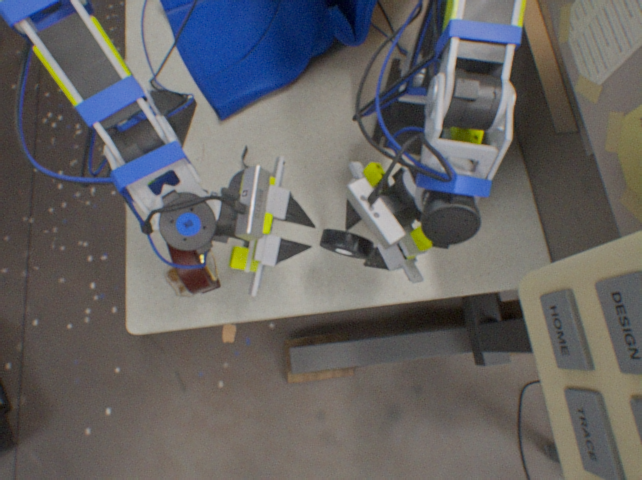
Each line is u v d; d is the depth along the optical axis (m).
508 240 0.797
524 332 0.960
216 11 0.919
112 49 0.464
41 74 1.768
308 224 0.619
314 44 0.815
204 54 0.899
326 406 1.422
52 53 0.449
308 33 0.804
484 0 0.427
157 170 0.457
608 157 0.434
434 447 1.388
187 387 1.439
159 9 0.940
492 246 0.794
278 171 0.591
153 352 1.470
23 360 1.464
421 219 0.448
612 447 0.143
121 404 1.426
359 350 1.296
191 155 0.846
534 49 0.603
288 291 0.773
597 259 0.144
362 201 0.500
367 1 0.814
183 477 1.367
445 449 1.386
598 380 0.149
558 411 0.176
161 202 0.487
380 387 1.437
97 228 1.589
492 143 0.449
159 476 1.368
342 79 0.891
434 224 0.445
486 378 1.444
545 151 0.769
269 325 1.493
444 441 1.392
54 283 1.535
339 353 1.294
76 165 1.658
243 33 0.893
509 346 1.041
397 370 1.452
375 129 0.848
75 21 0.448
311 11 0.788
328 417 1.413
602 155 0.442
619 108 0.412
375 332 1.486
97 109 0.472
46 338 1.484
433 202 0.437
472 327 1.267
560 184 0.737
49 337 1.484
